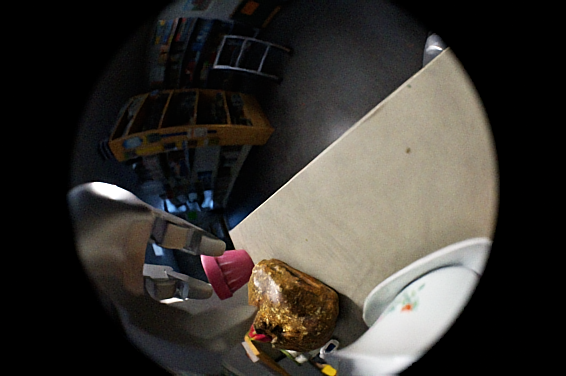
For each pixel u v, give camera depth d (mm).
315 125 949
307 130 1022
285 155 1298
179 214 3623
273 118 1340
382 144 59
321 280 116
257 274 138
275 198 157
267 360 132
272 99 1289
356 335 70
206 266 216
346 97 681
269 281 120
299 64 873
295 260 148
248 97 1432
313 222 115
